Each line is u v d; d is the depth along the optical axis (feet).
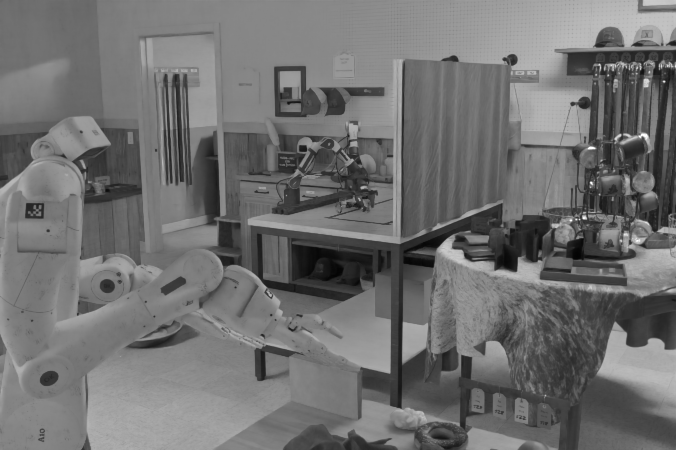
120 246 15.405
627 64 14.297
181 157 25.688
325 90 18.200
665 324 11.795
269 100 19.268
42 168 3.651
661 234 10.866
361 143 17.965
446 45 16.427
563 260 9.250
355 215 12.604
